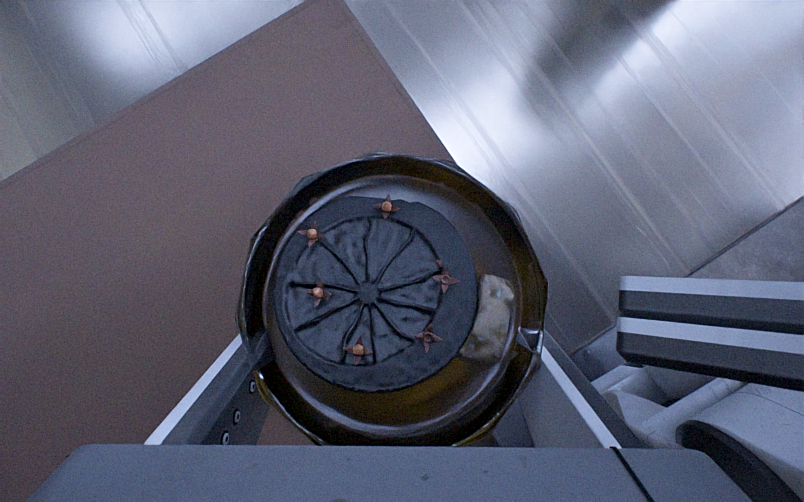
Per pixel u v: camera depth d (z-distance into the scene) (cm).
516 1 21.4
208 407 8.2
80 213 20.1
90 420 18.8
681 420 47.2
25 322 19.5
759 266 103.4
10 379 19.1
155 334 19.3
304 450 5.7
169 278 19.6
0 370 19.2
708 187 19.9
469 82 20.9
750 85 20.6
